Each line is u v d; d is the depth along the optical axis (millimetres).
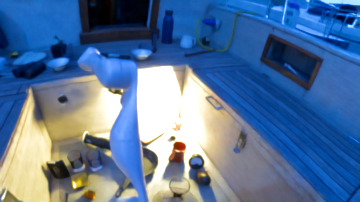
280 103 910
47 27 1171
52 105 914
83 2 1175
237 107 827
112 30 1407
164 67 1124
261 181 735
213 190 923
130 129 508
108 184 872
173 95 1275
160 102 1258
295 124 769
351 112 741
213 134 1027
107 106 1090
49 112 925
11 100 664
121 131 499
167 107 1310
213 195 898
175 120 1268
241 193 870
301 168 556
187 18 1679
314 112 881
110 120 1154
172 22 1399
